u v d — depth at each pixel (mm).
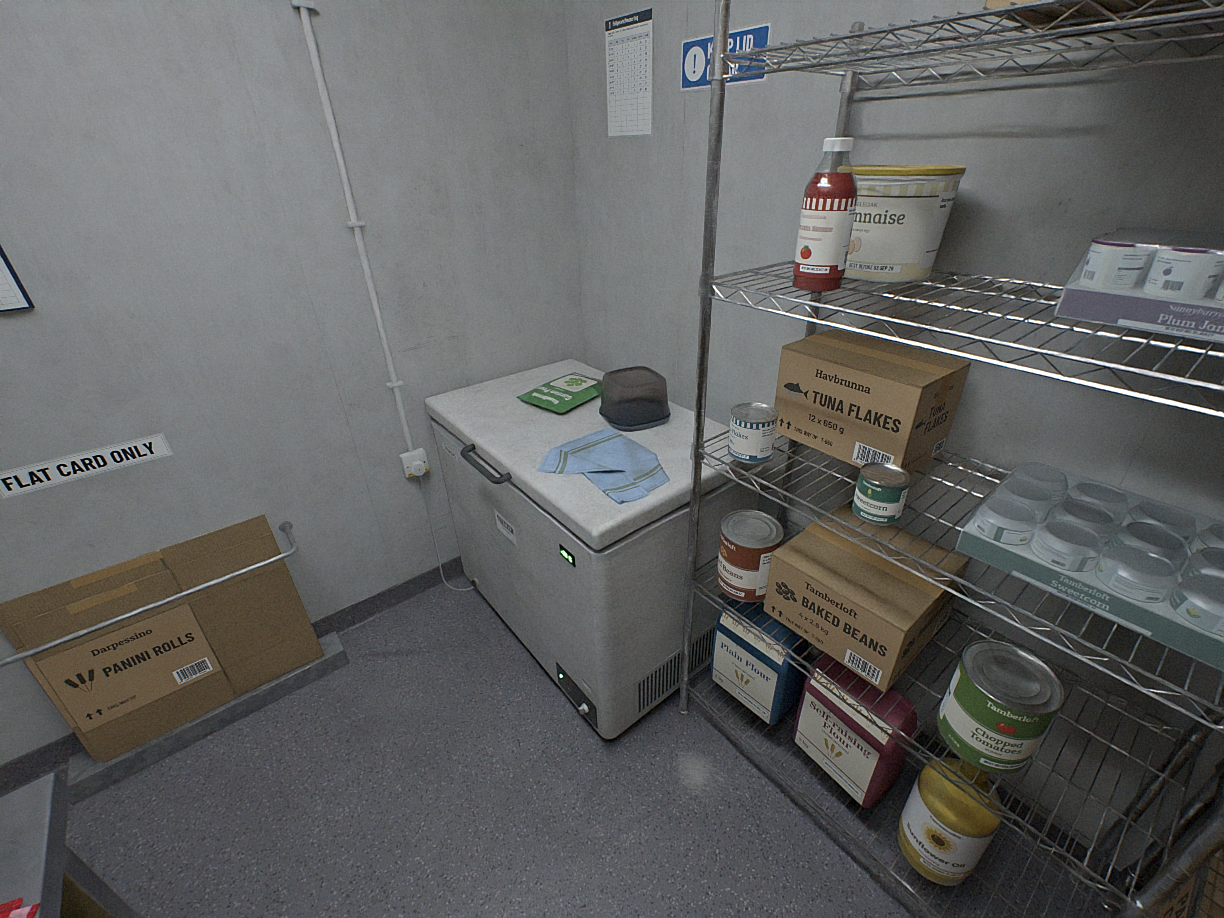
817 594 1180
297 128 1413
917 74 1057
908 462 1092
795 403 1230
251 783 1556
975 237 1071
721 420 1790
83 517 1427
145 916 1287
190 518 1586
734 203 1477
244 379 1544
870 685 1147
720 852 1387
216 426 1543
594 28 1660
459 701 1780
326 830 1445
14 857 603
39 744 1552
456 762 1601
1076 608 1149
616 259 1935
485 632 2034
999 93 972
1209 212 827
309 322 1596
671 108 1535
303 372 1635
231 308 1464
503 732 1682
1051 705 910
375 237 1625
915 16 1030
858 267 1015
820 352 1165
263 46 1315
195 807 1501
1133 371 616
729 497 1506
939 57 1022
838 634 1173
